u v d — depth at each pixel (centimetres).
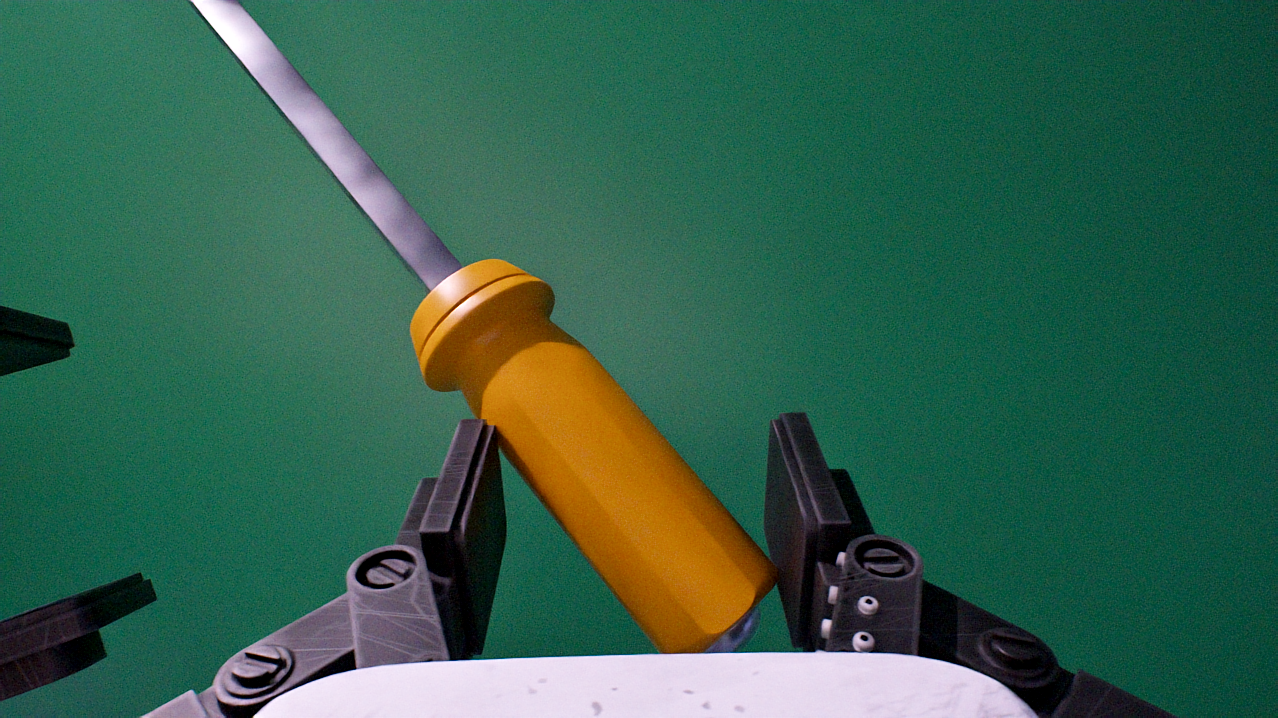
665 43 32.1
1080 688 11.5
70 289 29.7
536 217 31.3
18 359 17.1
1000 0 33.4
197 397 29.9
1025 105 33.4
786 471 15.2
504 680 9.9
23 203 29.7
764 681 9.8
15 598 29.1
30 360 17.5
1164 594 33.1
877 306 32.5
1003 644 11.9
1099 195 33.5
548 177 31.4
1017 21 33.5
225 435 30.0
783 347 32.0
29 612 15.9
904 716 9.3
